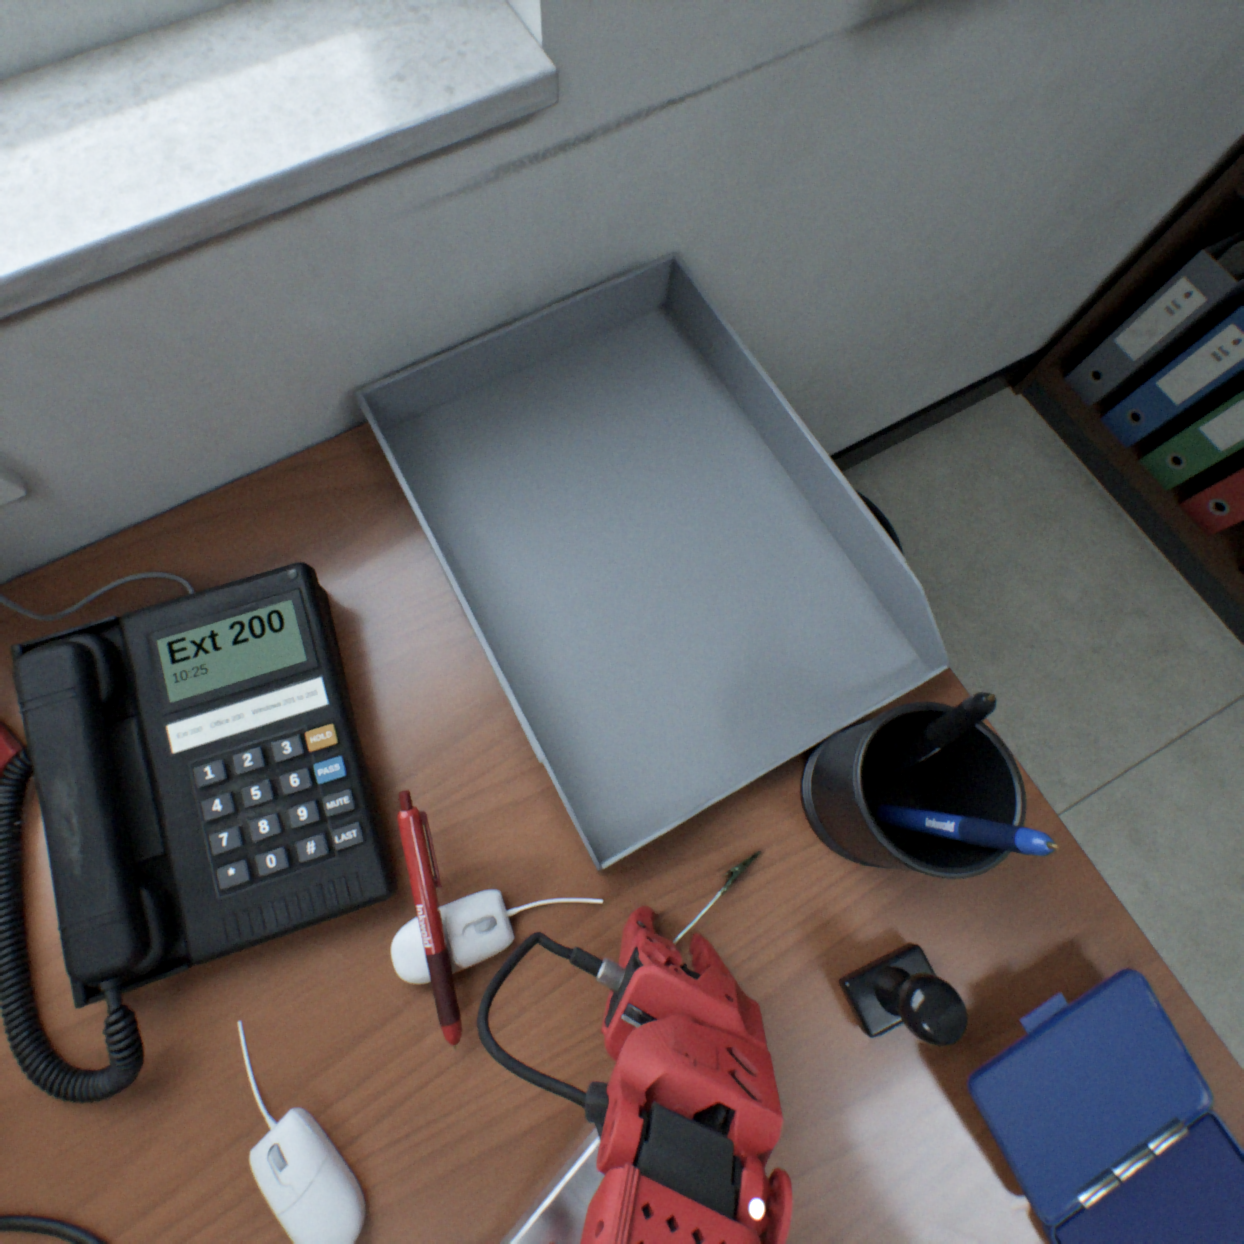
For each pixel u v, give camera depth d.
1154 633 1.253
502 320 0.533
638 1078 0.270
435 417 0.526
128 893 0.372
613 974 0.336
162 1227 0.368
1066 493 1.347
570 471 0.510
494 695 0.462
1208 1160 0.367
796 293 0.714
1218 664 1.233
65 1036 0.398
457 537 0.493
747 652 0.464
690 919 0.416
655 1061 0.275
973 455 1.376
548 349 0.535
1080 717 1.204
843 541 0.482
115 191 0.333
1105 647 1.245
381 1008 0.401
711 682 0.457
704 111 0.456
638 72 0.408
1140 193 0.928
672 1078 0.270
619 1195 0.220
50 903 0.421
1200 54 0.698
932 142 0.606
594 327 0.540
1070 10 0.546
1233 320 1.050
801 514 0.497
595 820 0.429
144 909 0.380
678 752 0.443
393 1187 0.373
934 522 1.328
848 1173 0.374
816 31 0.445
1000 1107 0.363
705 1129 0.247
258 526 0.504
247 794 0.399
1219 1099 0.384
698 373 0.538
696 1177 0.233
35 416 0.408
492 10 0.375
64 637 0.423
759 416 0.508
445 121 0.354
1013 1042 0.394
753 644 0.466
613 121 0.428
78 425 0.428
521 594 0.479
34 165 0.339
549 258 0.501
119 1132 0.382
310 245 0.400
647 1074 0.271
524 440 0.519
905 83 0.526
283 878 0.395
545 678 0.459
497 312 0.523
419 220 0.421
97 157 0.341
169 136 0.345
